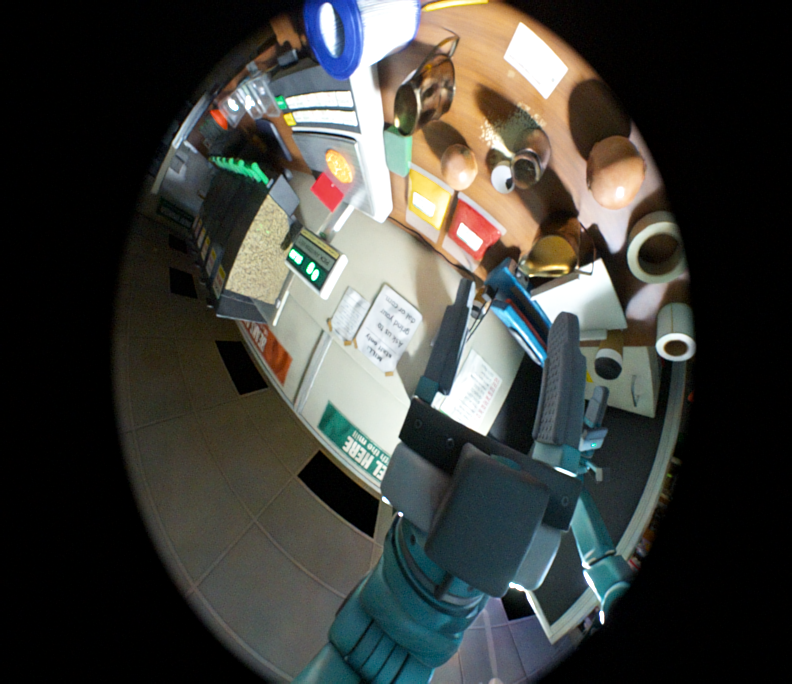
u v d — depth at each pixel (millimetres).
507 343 539
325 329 565
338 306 562
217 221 302
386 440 580
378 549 1148
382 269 555
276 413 1643
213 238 303
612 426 226
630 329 105
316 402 590
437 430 62
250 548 440
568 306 213
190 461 405
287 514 868
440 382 79
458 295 93
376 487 580
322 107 139
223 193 303
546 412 62
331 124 174
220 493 506
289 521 833
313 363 585
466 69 66
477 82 75
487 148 151
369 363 559
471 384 545
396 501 57
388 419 579
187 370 716
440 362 82
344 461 583
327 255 425
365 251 557
